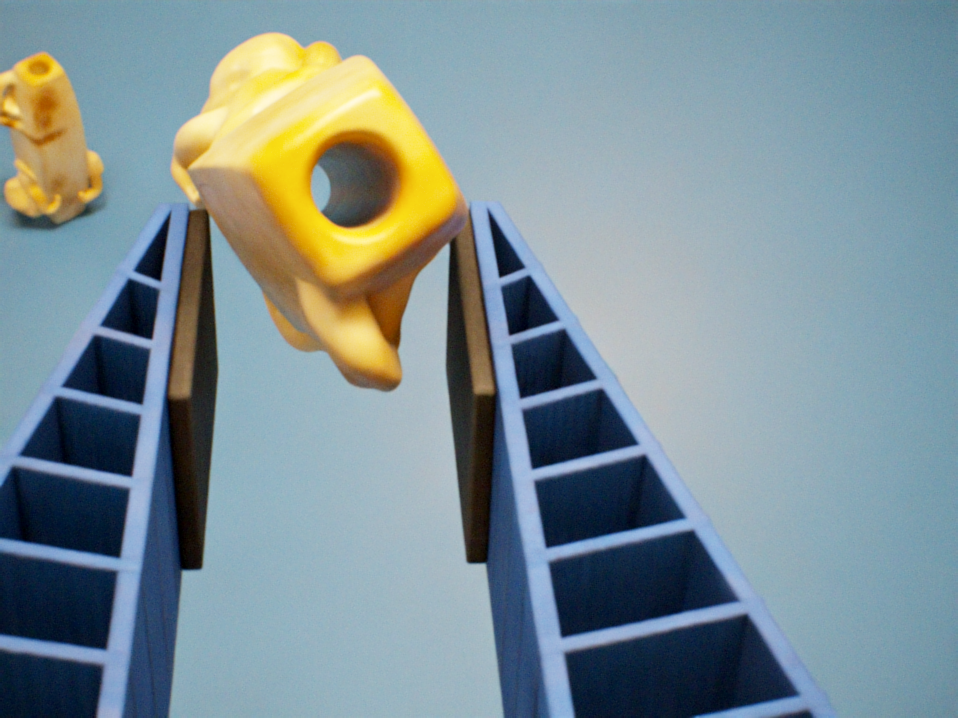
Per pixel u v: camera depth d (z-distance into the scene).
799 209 0.669
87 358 0.149
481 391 0.147
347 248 0.134
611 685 0.122
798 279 0.646
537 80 0.702
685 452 0.593
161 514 0.139
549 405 0.144
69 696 0.118
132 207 0.642
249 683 0.527
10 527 0.135
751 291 0.641
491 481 0.153
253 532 0.560
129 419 0.141
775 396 0.611
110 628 0.119
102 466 0.145
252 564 0.552
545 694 0.116
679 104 0.700
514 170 0.670
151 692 0.130
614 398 0.144
